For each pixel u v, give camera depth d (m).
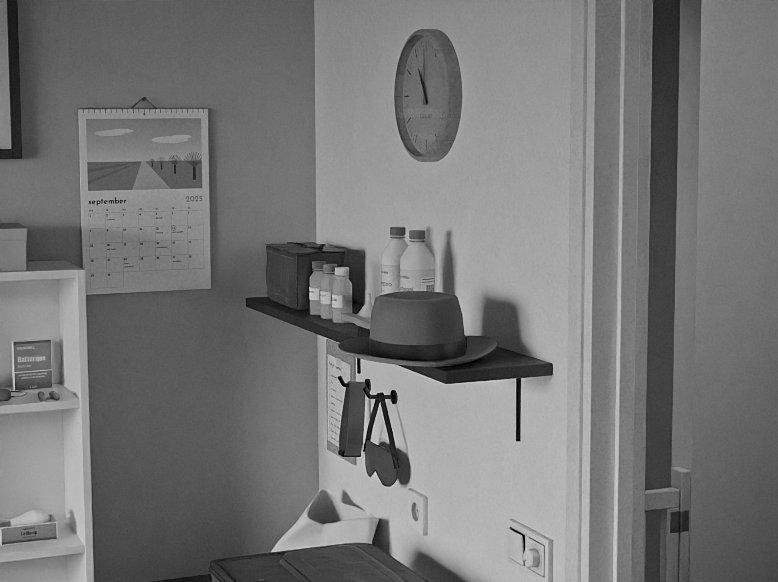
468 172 2.787
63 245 3.339
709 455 4.097
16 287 3.289
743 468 4.147
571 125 2.402
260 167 3.501
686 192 4.038
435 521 3.006
